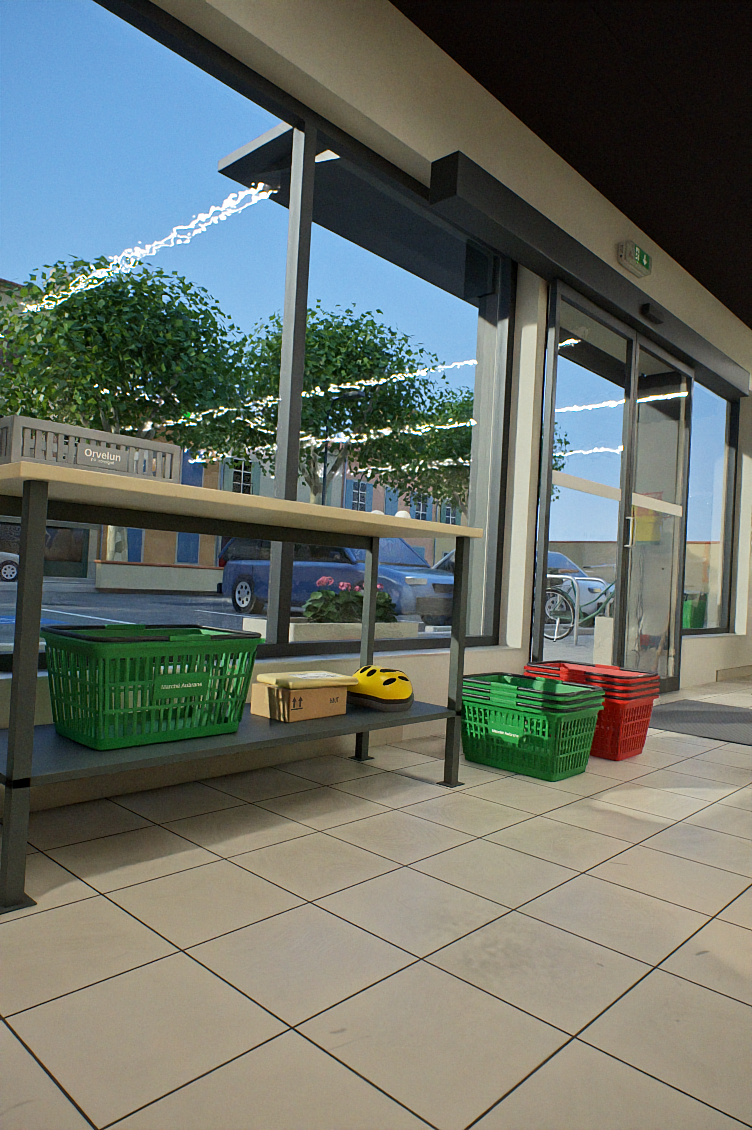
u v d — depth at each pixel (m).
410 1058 1.038
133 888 1.538
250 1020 1.106
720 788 2.592
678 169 3.943
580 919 1.504
